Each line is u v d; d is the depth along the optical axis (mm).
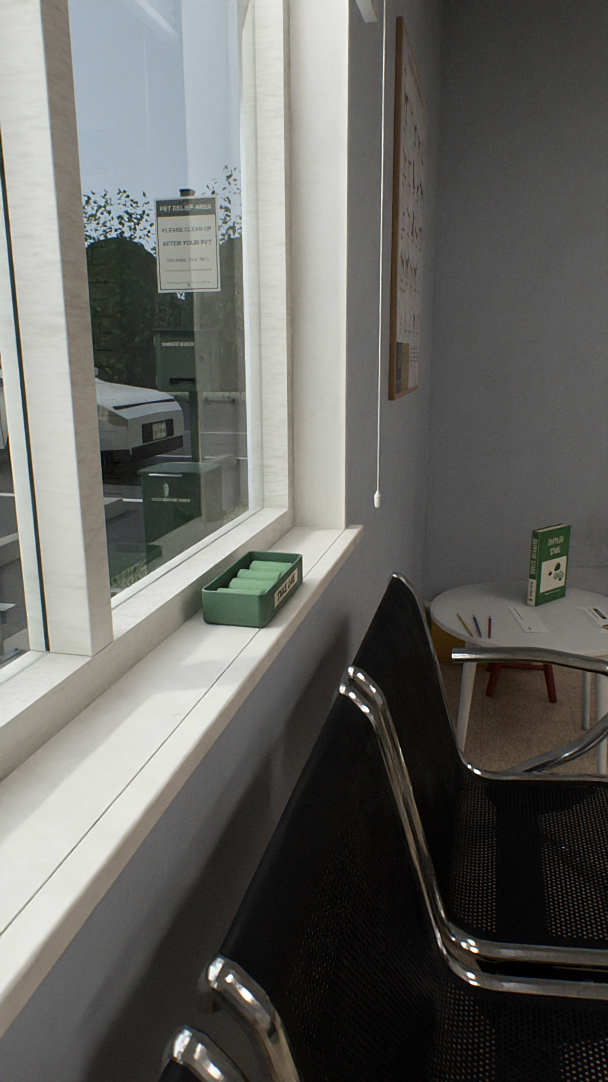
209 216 3282
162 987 690
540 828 1328
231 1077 468
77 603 722
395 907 867
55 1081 515
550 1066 888
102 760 632
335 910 690
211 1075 462
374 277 1634
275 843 664
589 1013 951
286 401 1369
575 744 1480
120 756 638
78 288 672
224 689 764
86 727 688
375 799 890
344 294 1343
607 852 1244
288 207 1311
